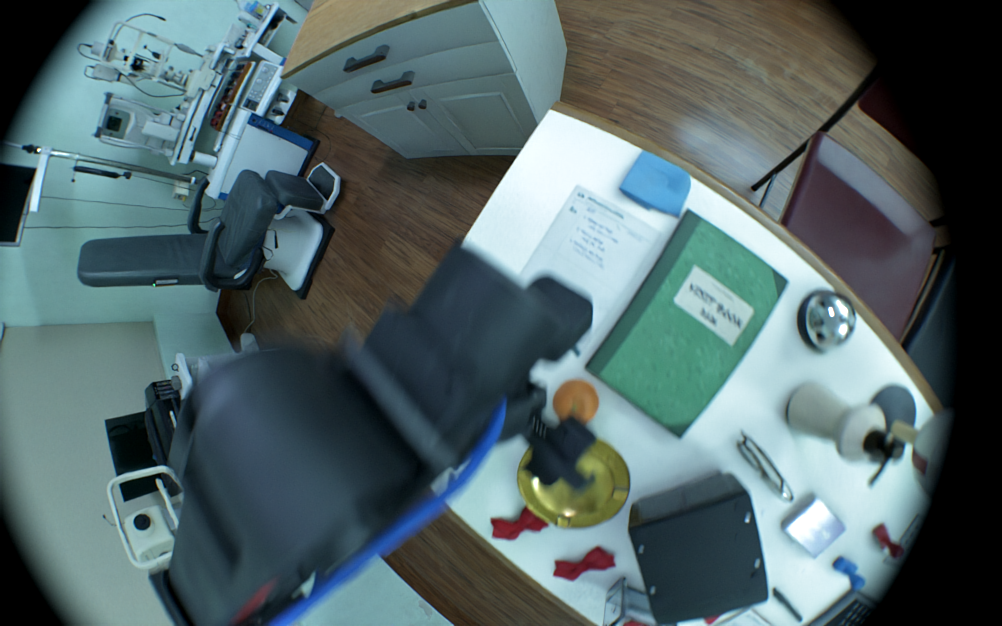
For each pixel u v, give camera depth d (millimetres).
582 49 967
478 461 124
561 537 413
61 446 743
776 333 271
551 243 405
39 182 520
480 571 1338
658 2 759
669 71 818
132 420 1069
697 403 312
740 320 284
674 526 242
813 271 239
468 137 1084
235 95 1161
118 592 536
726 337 293
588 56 961
